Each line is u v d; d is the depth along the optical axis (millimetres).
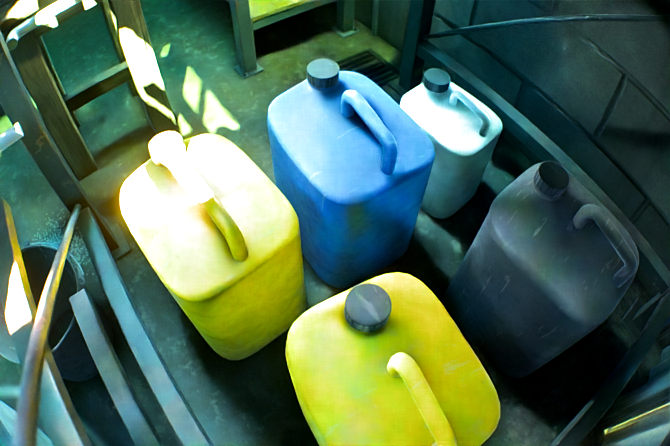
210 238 697
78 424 346
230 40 1552
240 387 931
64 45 1618
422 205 1149
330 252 915
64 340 727
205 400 913
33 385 245
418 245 1112
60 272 480
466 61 1263
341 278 1000
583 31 848
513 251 701
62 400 346
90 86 1159
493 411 569
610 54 814
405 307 620
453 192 1049
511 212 717
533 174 738
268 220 723
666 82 699
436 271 1075
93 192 1199
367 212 797
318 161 781
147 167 743
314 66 812
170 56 1514
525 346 801
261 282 740
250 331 857
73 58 1555
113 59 1527
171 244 690
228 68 1465
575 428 678
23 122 678
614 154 958
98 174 1233
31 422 206
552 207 694
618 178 979
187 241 691
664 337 913
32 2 708
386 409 555
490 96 1114
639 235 893
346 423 554
